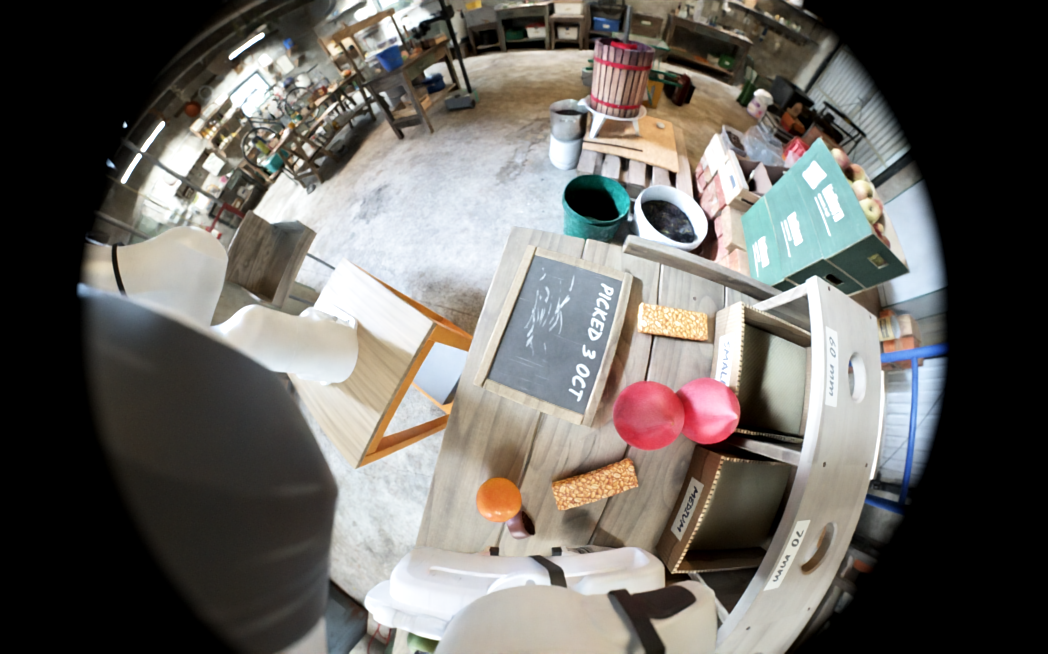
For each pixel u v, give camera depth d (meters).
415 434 0.587
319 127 2.993
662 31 1.460
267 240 0.859
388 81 1.164
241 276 0.755
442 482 0.286
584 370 0.289
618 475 0.241
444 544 0.258
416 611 0.061
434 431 0.713
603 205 1.093
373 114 2.142
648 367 0.284
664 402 0.187
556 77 1.814
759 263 0.537
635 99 0.750
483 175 1.461
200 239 0.108
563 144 1.174
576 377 0.288
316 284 1.517
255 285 0.856
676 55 1.586
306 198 2.002
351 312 0.440
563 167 1.348
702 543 0.181
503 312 0.323
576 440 0.275
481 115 1.726
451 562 0.111
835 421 0.088
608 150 1.014
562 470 0.267
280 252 0.940
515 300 0.326
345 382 0.402
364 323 0.426
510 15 1.673
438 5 1.674
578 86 1.695
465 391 0.314
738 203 0.618
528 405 0.288
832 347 0.106
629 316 0.302
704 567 0.146
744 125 1.288
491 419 0.299
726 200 0.661
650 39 0.955
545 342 0.306
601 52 0.581
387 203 1.574
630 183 0.967
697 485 0.201
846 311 0.106
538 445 0.281
